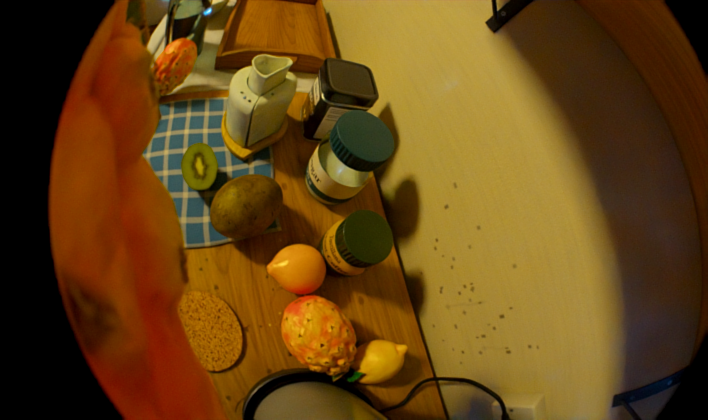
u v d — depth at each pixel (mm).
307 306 246
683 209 102
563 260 222
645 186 143
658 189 130
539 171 242
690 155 73
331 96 323
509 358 270
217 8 361
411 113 395
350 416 157
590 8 124
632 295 150
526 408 207
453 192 342
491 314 298
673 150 108
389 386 316
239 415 193
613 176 173
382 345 287
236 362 229
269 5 503
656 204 133
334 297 335
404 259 434
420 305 408
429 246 385
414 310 421
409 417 304
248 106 270
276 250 318
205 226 272
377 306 362
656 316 118
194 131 300
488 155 294
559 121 215
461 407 331
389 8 412
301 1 570
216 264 266
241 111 272
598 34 148
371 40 468
